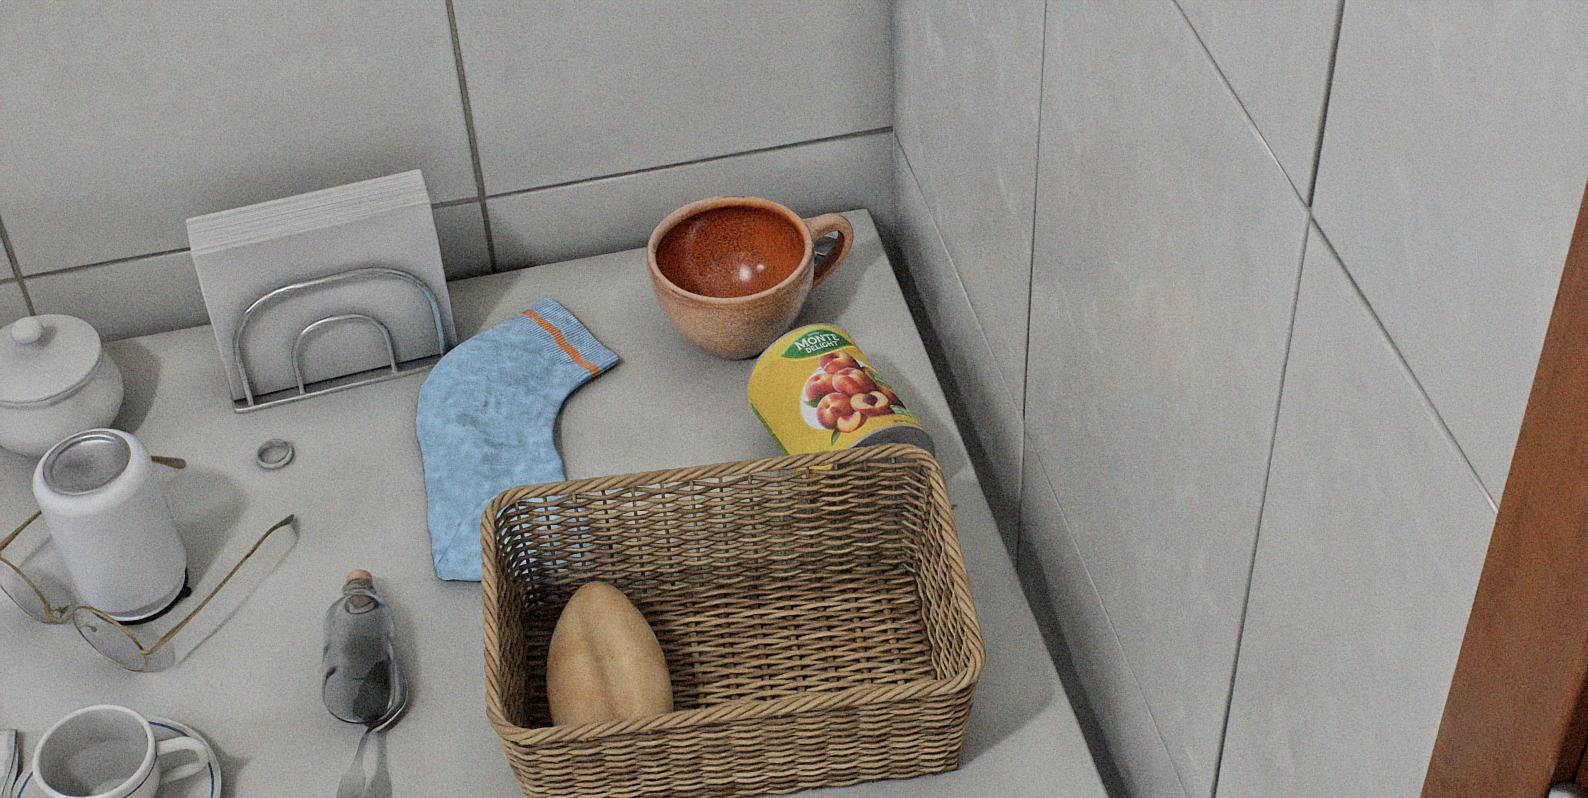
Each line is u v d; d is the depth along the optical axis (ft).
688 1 4.643
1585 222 1.962
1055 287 3.897
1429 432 2.467
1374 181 2.487
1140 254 3.385
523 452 4.524
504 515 4.071
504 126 4.746
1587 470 2.041
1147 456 3.541
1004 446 4.508
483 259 4.980
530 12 4.570
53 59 4.382
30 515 4.470
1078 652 4.221
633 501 4.107
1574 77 2.013
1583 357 2.010
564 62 4.672
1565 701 2.171
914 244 5.005
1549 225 2.110
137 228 4.701
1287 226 2.775
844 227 4.758
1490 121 2.189
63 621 4.265
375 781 3.973
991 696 4.071
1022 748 3.984
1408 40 2.336
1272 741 3.190
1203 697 3.481
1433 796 2.540
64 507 4.016
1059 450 4.074
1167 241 3.247
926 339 5.068
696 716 3.678
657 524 4.404
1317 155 2.643
